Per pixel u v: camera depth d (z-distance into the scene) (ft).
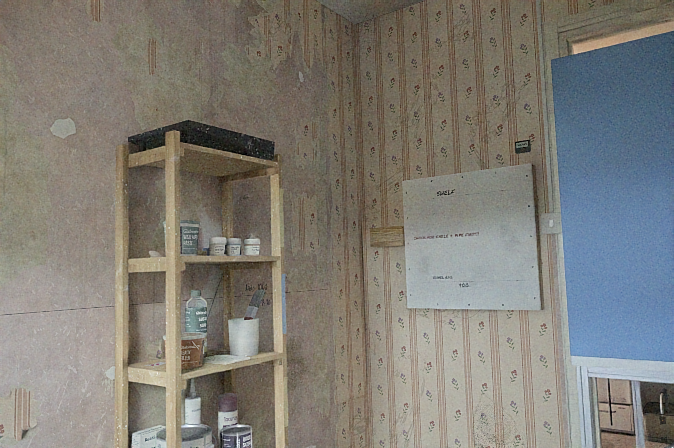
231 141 5.483
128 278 5.538
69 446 4.929
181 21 6.346
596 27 7.157
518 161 7.659
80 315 5.103
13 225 4.684
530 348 7.430
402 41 8.871
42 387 4.777
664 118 4.960
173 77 6.190
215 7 6.802
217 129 5.342
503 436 7.582
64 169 5.085
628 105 5.137
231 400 6.074
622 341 5.062
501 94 7.854
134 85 5.766
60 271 4.982
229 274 6.459
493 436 7.664
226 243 5.729
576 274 5.323
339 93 8.894
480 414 7.790
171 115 6.128
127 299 5.337
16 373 4.615
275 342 5.979
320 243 8.181
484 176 7.716
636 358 4.989
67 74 5.178
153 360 5.654
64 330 4.971
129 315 5.515
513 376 7.544
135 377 5.216
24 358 4.675
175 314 4.819
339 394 8.266
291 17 8.021
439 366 8.197
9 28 4.781
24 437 4.628
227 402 6.055
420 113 8.609
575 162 5.383
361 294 8.967
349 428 8.417
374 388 8.840
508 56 7.822
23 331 4.685
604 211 5.208
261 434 6.887
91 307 5.196
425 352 8.344
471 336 7.928
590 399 5.299
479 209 7.734
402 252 8.668
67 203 5.084
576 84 5.416
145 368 5.182
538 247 7.333
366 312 9.006
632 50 5.142
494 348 7.721
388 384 8.693
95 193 5.317
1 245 4.595
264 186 7.280
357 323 8.809
